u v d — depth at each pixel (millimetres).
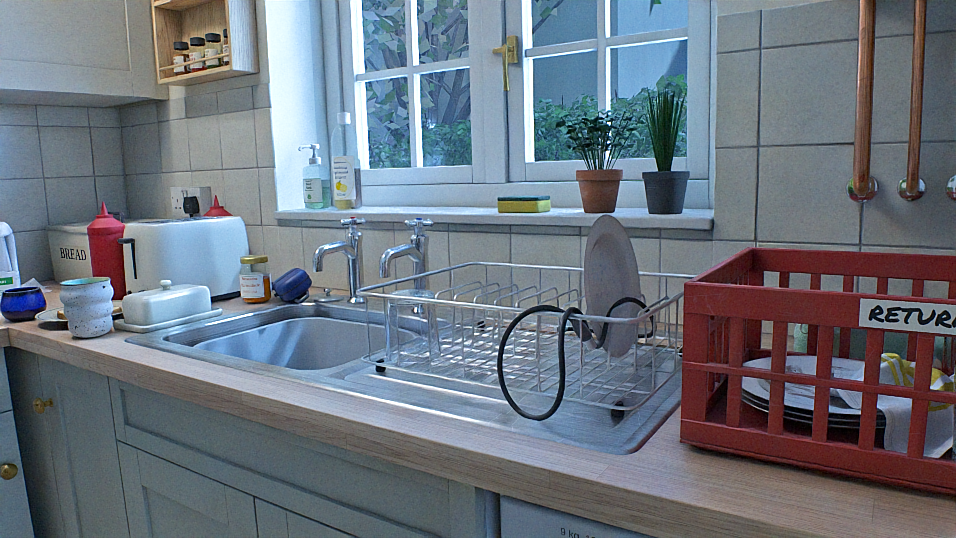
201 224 1452
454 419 747
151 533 1171
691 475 591
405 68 1672
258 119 1689
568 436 679
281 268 1721
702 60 1258
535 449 660
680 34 1284
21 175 1834
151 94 1839
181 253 1411
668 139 1157
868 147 901
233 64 1600
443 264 1420
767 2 1001
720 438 620
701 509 536
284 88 1694
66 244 1795
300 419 808
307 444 870
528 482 630
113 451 1193
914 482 532
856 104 904
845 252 790
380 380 909
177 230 1404
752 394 690
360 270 1412
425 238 1298
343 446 771
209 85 1794
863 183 913
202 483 1034
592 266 886
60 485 1361
